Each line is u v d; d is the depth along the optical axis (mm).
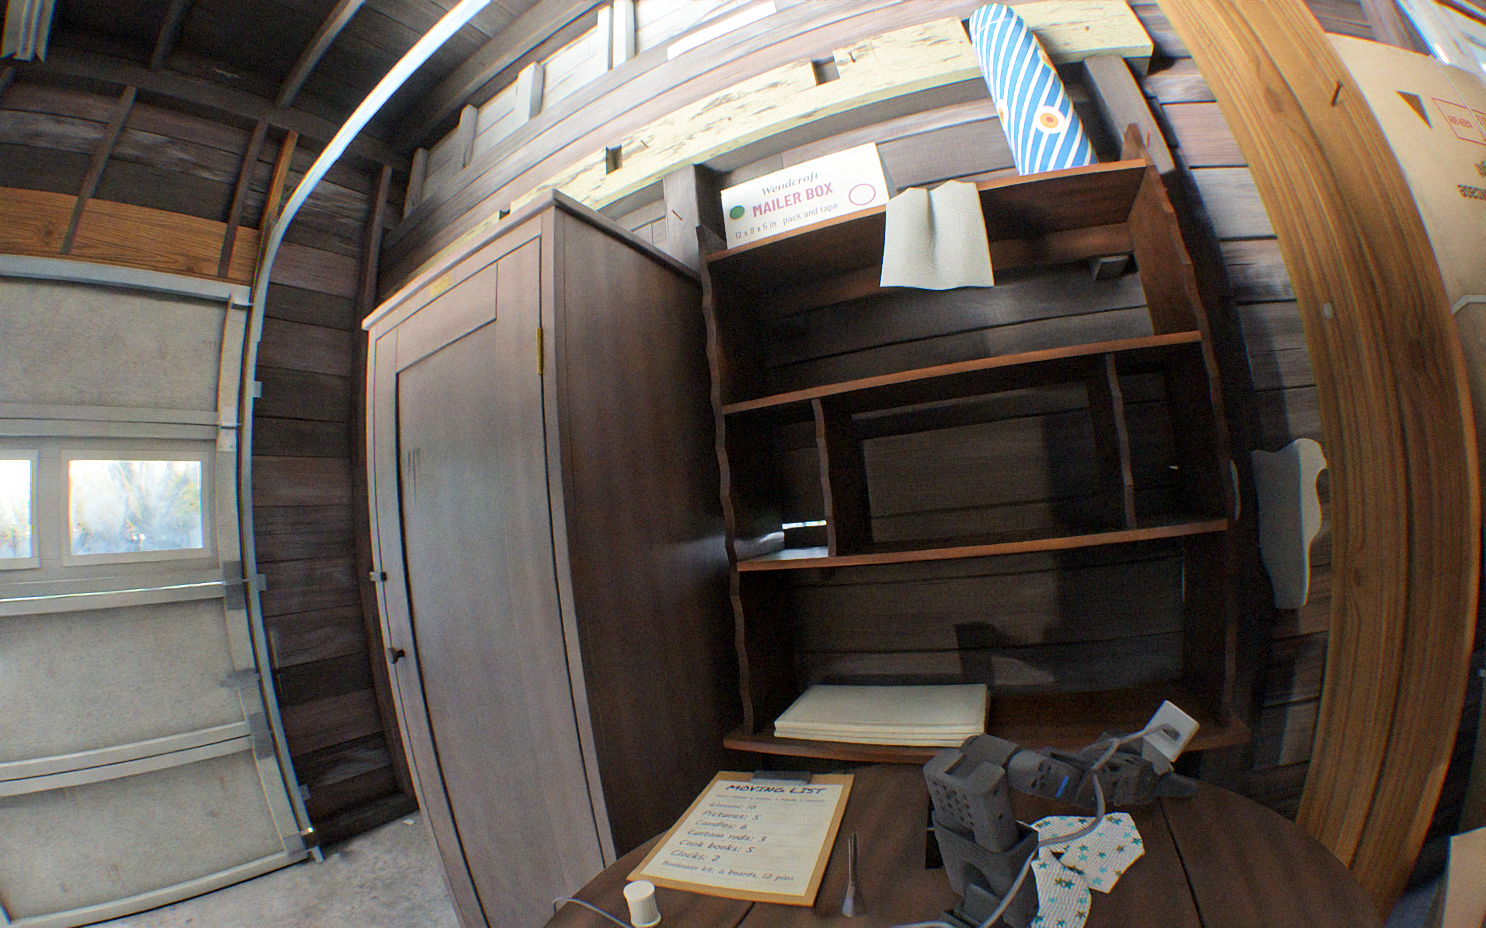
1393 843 201
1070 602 927
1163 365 707
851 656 1148
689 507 986
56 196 594
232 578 1292
